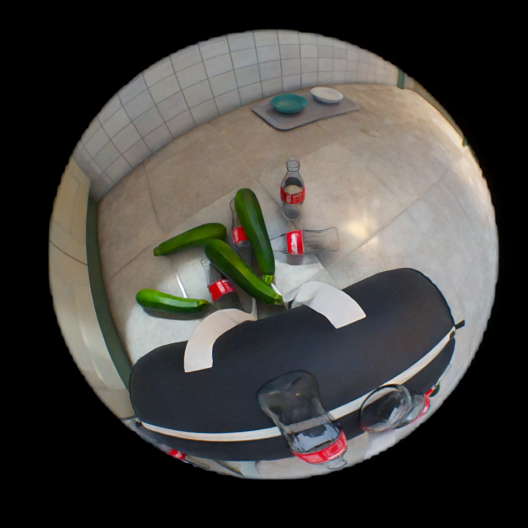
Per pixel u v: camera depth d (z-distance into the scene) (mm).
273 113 617
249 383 178
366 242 450
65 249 262
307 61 525
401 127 588
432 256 425
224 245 400
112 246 504
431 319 172
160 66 266
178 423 145
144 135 516
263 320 272
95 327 287
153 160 601
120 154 503
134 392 175
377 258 437
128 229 515
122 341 411
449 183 494
